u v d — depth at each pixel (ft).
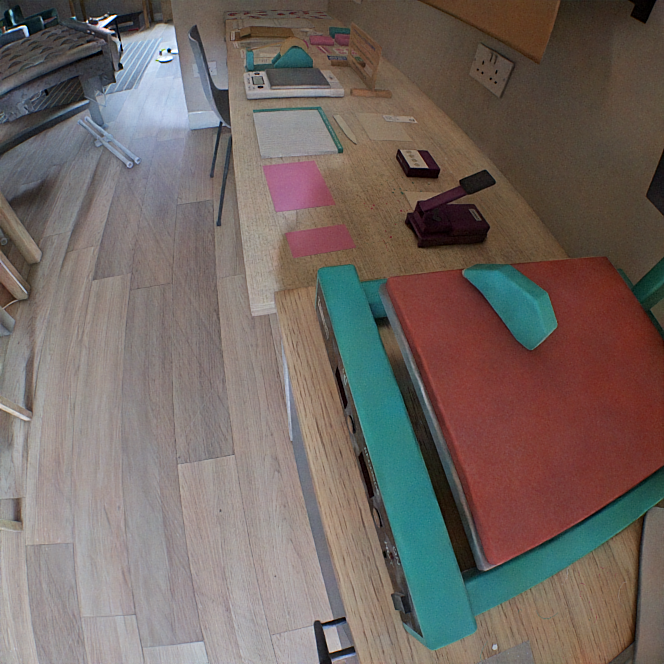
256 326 4.250
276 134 2.224
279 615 2.677
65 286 4.228
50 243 4.615
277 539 3.047
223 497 3.187
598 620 0.775
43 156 5.919
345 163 2.145
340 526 0.899
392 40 3.409
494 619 0.786
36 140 6.299
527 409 0.787
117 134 6.448
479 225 1.770
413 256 1.751
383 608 0.791
